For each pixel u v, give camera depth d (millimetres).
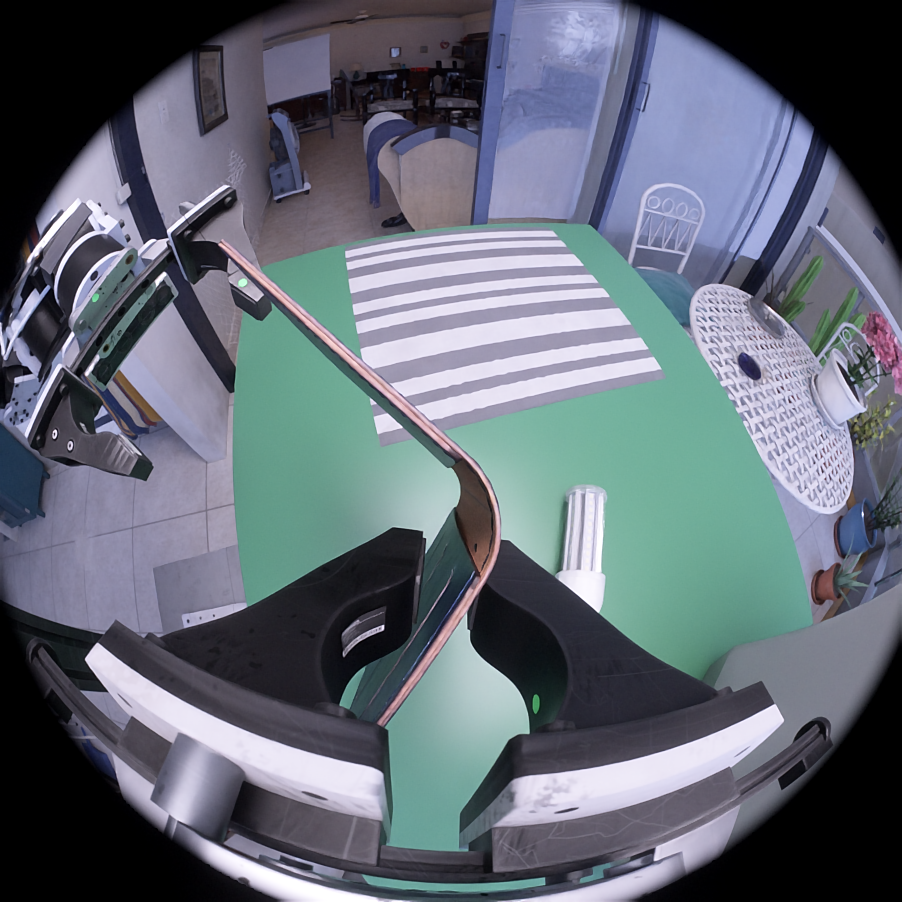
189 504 1076
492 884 156
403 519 358
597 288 543
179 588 534
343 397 418
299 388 421
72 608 763
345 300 495
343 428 400
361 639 69
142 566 943
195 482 1116
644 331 506
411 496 369
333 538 344
